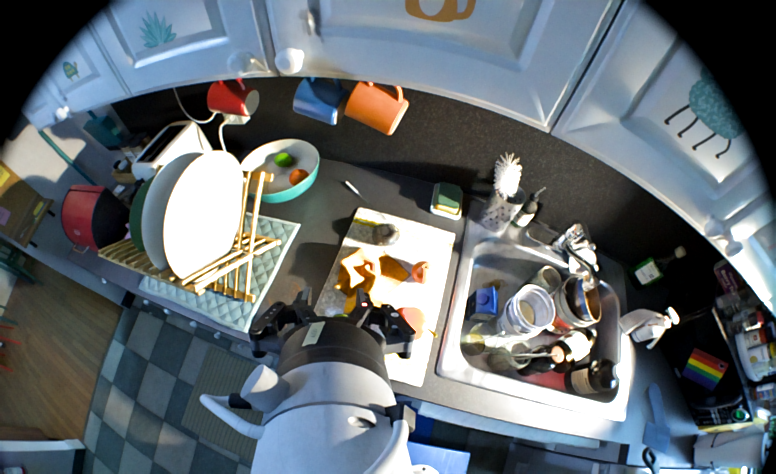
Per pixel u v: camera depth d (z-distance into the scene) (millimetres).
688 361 500
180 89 550
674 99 121
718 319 387
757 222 137
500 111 251
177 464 1232
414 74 238
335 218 707
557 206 660
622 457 534
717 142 118
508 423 608
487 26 160
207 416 1341
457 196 704
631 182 464
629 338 631
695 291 519
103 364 1378
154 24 164
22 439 743
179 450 1262
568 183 572
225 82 385
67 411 1223
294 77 514
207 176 365
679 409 554
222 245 484
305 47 224
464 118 527
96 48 167
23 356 1294
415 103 528
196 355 1457
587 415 557
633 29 91
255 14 180
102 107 586
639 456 513
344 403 107
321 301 625
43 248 746
